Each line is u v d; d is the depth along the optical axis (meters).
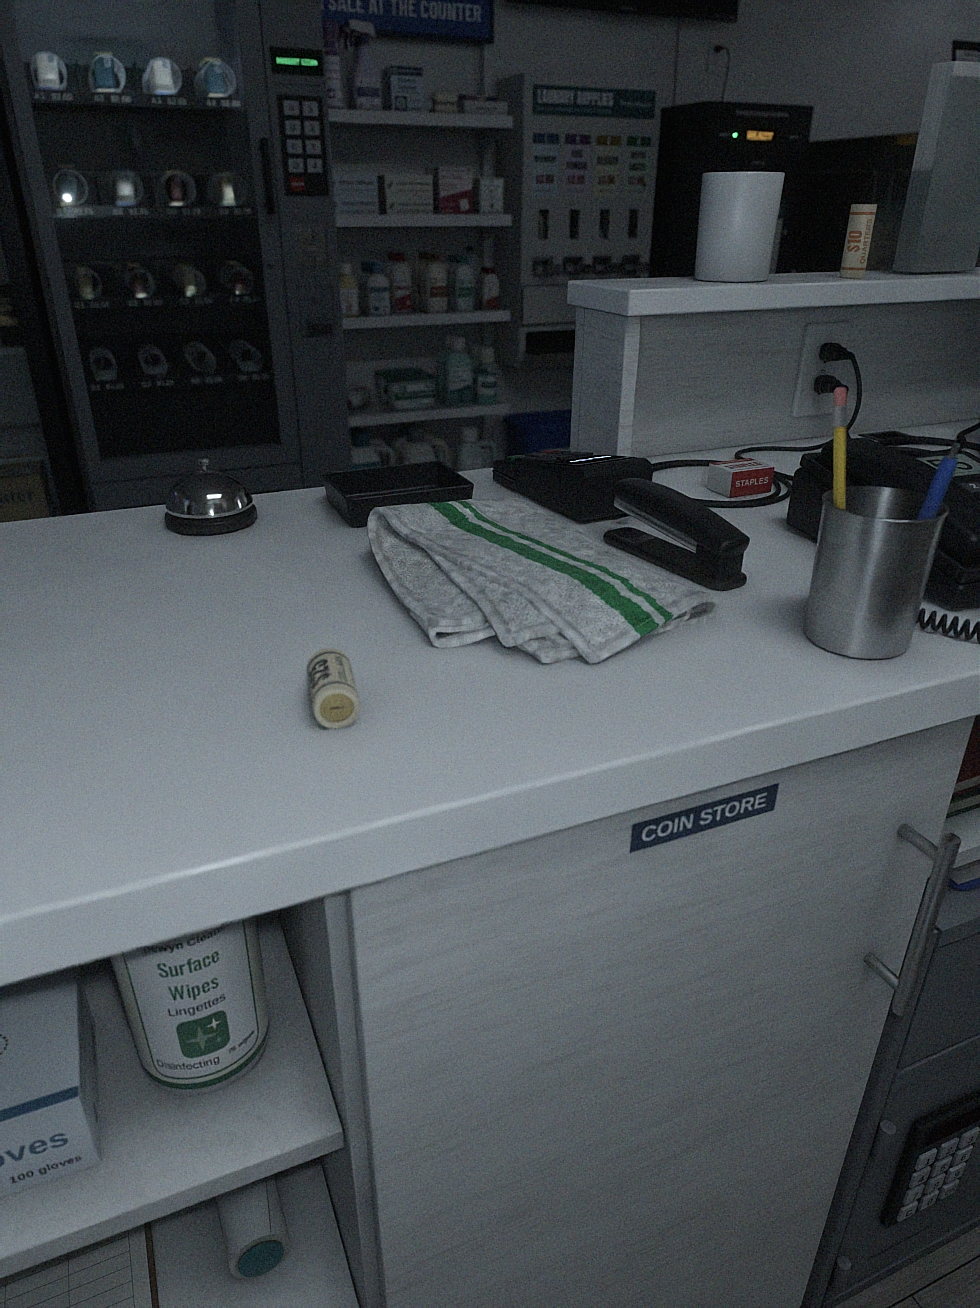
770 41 3.551
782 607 0.674
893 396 1.188
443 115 2.906
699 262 0.963
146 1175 0.564
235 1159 0.573
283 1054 0.644
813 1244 0.905
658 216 3.437
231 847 0.421
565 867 0.522
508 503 0.780
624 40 3.329
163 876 0.404
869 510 0.620
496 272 3.483
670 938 0.592
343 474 0.906
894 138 3.089
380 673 0.578
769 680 0.570
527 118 3.072
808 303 0.956
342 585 0.711
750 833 0.578
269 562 0.757
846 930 0.675
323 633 0.632
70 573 0.734
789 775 0.569
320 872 0.436
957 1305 1.072
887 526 0.551
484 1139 0.604
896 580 0.566
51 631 0.634
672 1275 0.807
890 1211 0.992
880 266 3.239
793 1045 0.717
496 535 0.723
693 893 0.581
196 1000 0.573
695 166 3.186
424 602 0.645
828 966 0.687
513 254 3.322
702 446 1.100
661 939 0.588
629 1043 0.624
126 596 0.691
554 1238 0.697
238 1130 0.591
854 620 0.585
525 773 0.477
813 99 3.728
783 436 1.143
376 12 2.910
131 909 0.402
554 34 3.225
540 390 3.795
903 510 0.609
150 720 0.525
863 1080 0.794
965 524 0.661
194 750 0.496
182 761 0.486
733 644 0.617
